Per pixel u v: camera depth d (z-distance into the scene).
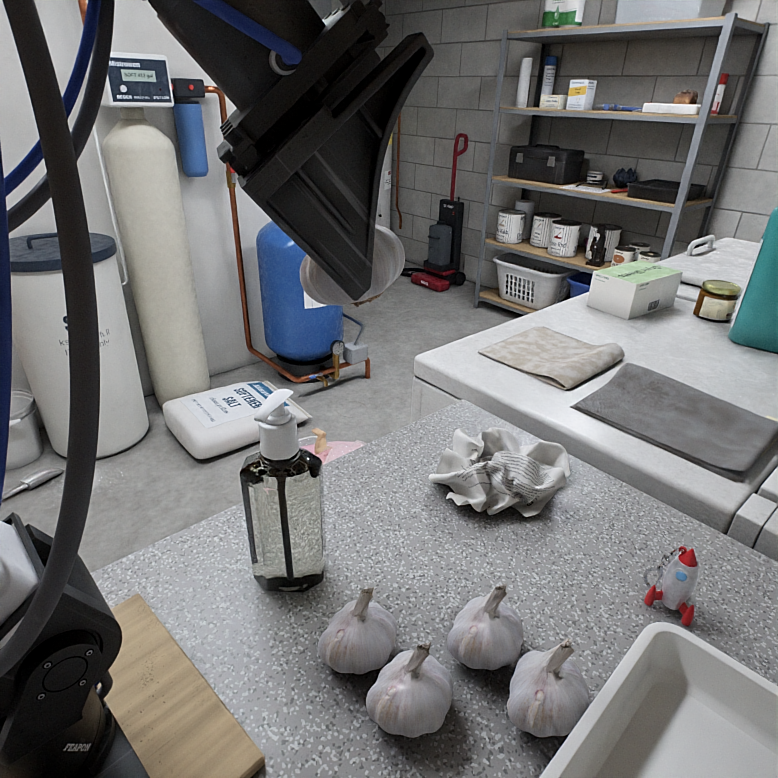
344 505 0.583
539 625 0.456
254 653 0.427
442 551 0.528
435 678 0.368
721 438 0.697
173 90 2.076
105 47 0.246
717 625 0.461
